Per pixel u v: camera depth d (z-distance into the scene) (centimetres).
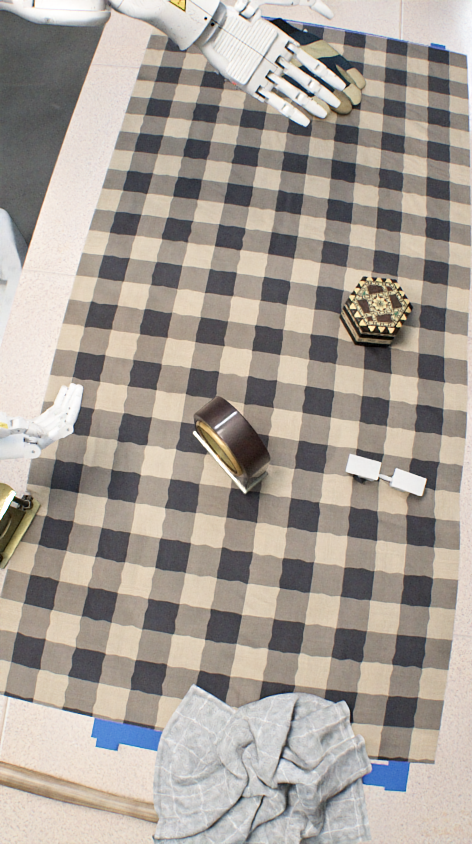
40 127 187.1
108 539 86.1
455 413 91.3
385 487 87.9
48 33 198.1
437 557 86.0
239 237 98.1
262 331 94.1
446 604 84.4
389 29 111.2
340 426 90.6
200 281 96.1
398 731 80.0
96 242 97.6
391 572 85.4
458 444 90.2
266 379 92.2
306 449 89.7
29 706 80.3
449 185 101.6
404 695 81.2
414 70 108.3
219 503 87.6
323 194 100.5
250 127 103.8
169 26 58.1
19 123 187.5
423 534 86.8
